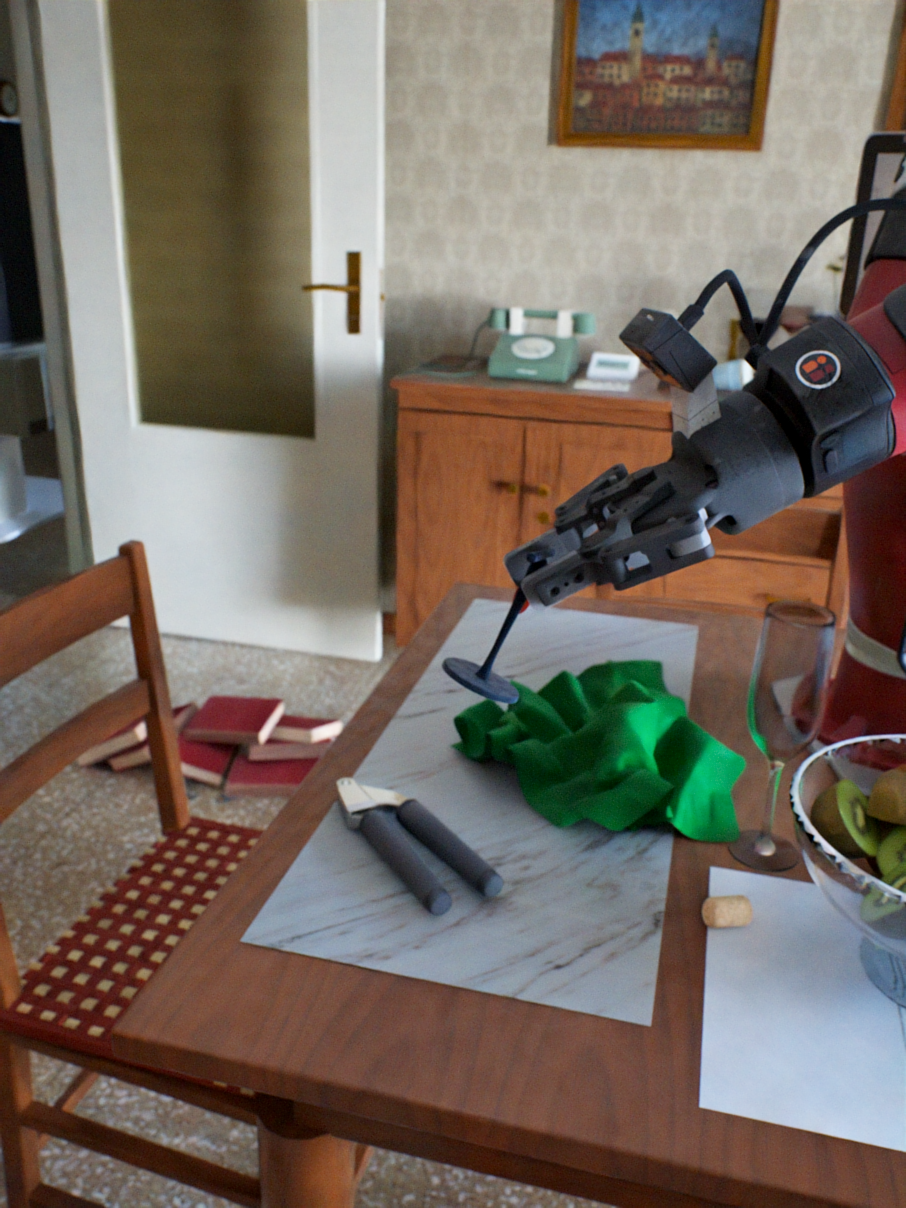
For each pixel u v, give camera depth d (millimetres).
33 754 1162
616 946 761
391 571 3169
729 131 2526
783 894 825
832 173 2510
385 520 3116
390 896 807
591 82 2564
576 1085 643
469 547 2567
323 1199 756
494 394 2410
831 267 2418
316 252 2653
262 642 3099
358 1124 727
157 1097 1573
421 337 2898
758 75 2462
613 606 1395
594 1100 633
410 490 2557
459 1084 641
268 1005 697
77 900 1996
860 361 567
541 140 2646
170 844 1393
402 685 1153
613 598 1669
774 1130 616
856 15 2388
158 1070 1055
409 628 2689
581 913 795
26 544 3918
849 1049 676
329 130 2544
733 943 769
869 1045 680
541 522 2499
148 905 1271
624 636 1298
